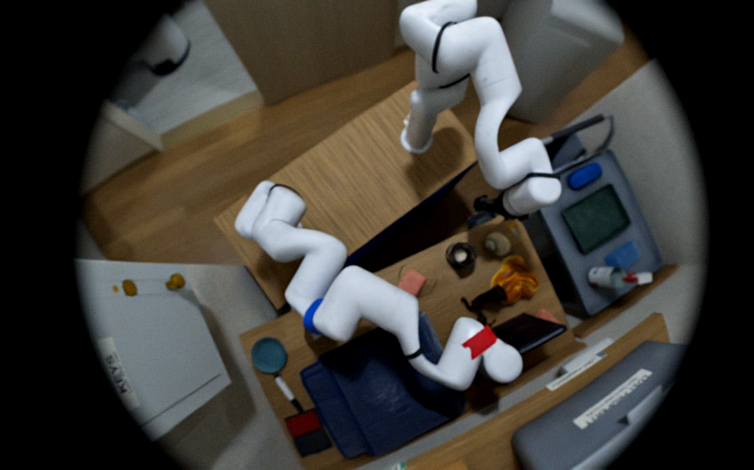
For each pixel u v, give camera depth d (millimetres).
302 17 1263
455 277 866
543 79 1421
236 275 976
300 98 1813
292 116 1795
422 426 708
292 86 1712
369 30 1535
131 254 1630
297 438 772
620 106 932
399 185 1082
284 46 1387
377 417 711
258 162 1747
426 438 753
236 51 1273
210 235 1676
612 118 898
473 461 365
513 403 734
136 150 1581
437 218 1766
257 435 662
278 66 1501
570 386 384
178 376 402
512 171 550
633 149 960
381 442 701
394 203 1072
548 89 1482
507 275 830
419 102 803
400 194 1078
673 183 851
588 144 1159
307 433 777
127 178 1686
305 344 818
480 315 820
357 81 1849
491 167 556
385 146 1097
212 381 477
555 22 1069
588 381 386
